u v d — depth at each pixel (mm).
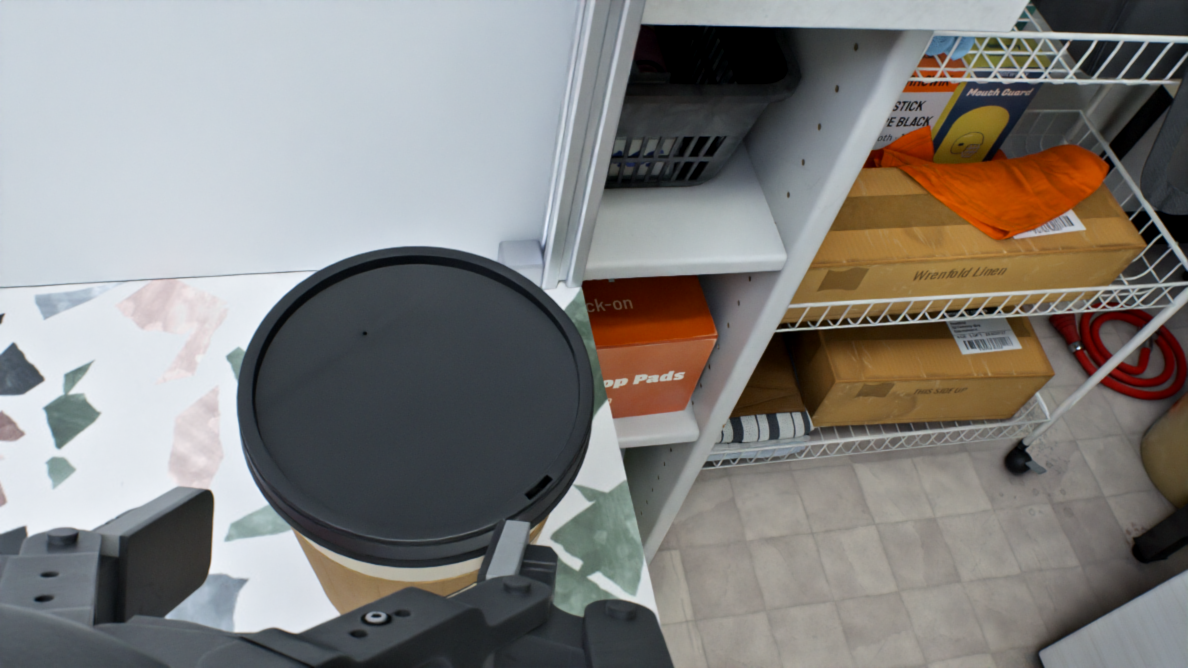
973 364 1279
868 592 1276
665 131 610
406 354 245
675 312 785
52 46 310
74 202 369
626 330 766
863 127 554
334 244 420
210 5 310
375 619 126
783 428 1253
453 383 241
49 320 395
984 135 1110
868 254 948
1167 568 1372
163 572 180
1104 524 1401
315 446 225
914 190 1017
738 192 688
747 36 648
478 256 264
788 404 1265
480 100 367
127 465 363
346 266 254
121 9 304
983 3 457
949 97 1046
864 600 1268
